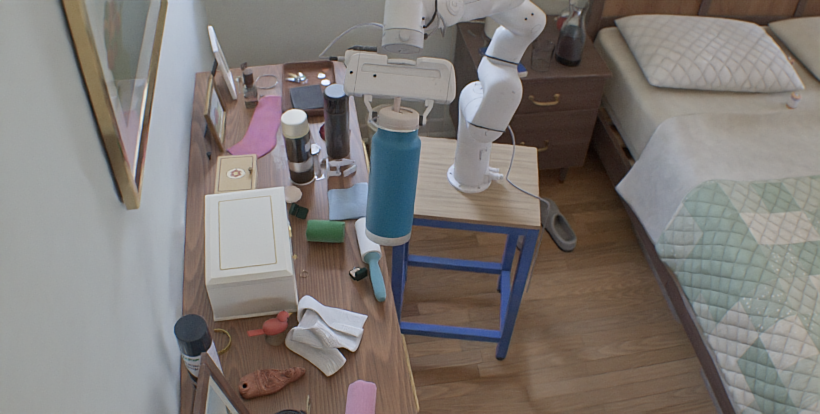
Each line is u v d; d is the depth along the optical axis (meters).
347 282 1.614
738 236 2.027
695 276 2.160
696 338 2.234
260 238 1.518
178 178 1.689
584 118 2.710
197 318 1.290
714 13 2.900
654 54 2.536
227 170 1.746
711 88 2.540
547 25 2.759
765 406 1.837
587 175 3.086
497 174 2.016
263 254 1.489
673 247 2.262
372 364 1.471
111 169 1.056
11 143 0.658
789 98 2.532
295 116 1.701
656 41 2.574
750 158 2.326
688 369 2.425
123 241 1.092
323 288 1.600
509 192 2.021
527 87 2.553
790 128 2.443
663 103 2.498
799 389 1.720
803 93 2.621
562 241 2.754
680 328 2.545
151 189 1.353
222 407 1.227
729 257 2.020
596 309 2.597
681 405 2.326
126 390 1.002
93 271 0.910
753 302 1.912
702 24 2.663
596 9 2.783
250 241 1.512
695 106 2.513
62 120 0.830
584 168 3.116
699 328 2.197
